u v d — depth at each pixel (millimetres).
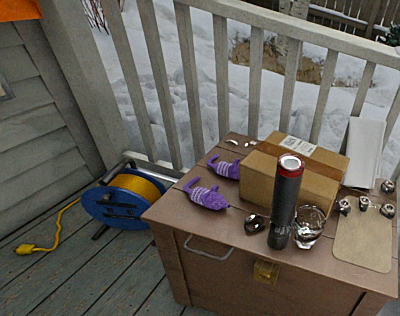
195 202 679
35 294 893
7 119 922
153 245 1092
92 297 916
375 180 946
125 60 943
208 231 636
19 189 1012
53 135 1066
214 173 790
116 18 867
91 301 907
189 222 643
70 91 1068
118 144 1213
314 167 714
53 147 1075
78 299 905
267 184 673
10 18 764
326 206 653
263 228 680
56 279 937
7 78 885
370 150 856
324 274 620
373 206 834
